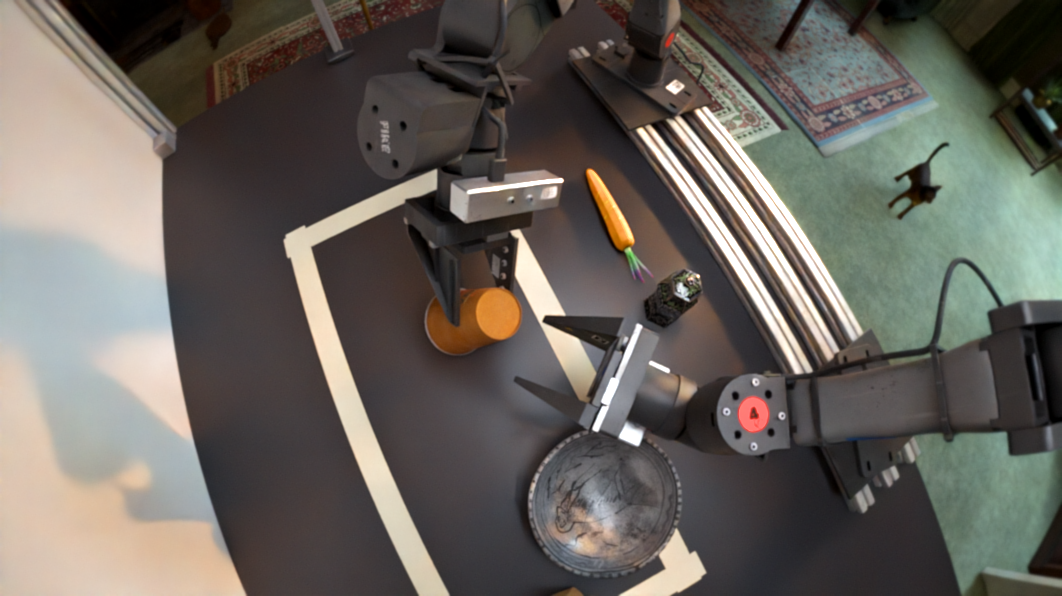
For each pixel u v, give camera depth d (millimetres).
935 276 1365
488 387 525
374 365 531
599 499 478
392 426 508
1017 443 132
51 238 328
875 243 1401
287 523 464
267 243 585
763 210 598
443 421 511
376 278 568
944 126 1671
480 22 241
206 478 475
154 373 463
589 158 633
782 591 440
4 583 142
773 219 583
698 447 344
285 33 1735
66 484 254
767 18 1819
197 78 1671
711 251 582
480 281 568
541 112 661
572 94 676
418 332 546
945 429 179
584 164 629
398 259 577
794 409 305
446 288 379
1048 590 647
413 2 1778
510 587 450
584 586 451
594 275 573
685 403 335
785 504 478
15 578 154
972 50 1900
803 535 463
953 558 1008
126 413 381
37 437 240
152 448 402
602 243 588
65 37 357
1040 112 1449
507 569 457
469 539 468
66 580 202
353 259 577
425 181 616
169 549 349
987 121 1746
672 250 586
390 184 615
